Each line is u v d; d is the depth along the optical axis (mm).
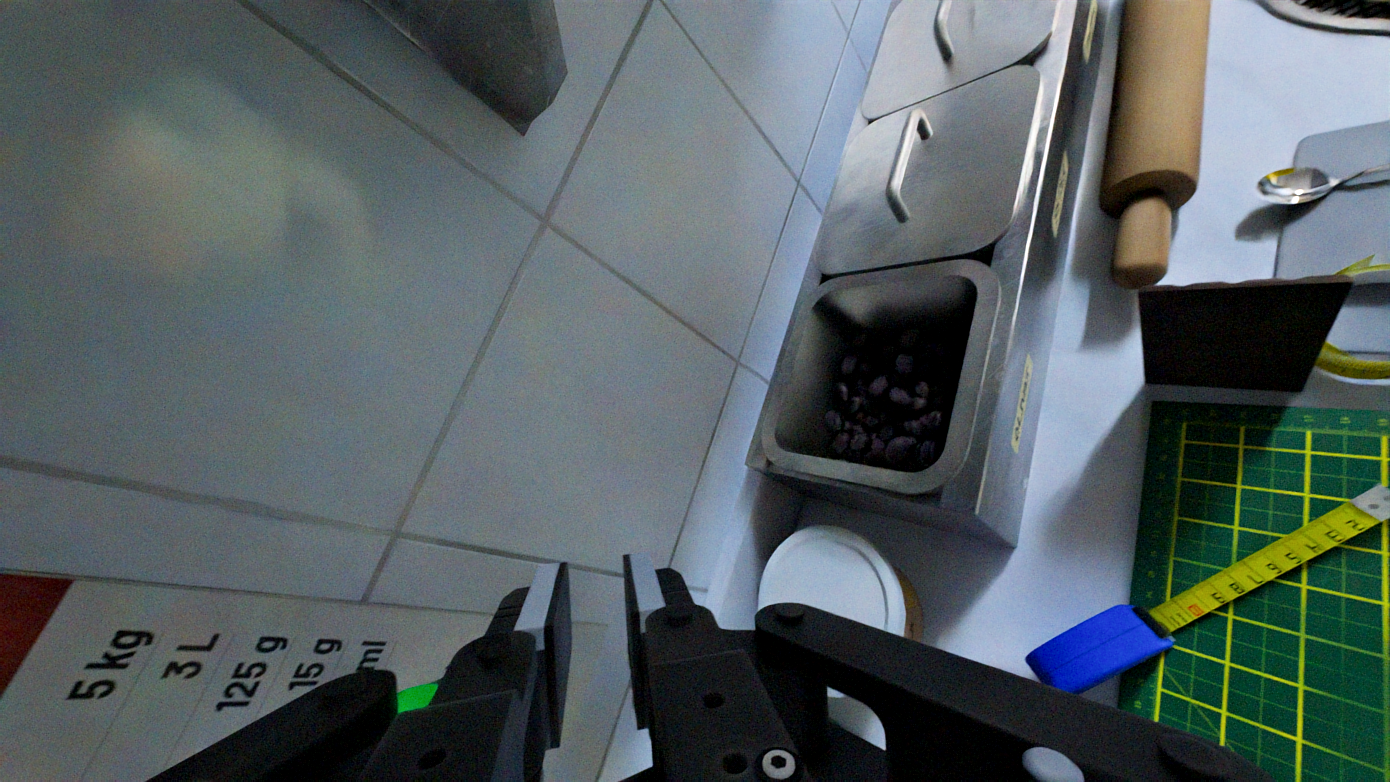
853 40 526
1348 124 313
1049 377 372
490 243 273
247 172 203
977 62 396
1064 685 255
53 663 174
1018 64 372
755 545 425
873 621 315
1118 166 352
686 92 366
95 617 180
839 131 518
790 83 454
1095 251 386
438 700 61
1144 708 270
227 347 202
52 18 167
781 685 73
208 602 201
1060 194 364
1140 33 378
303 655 224
